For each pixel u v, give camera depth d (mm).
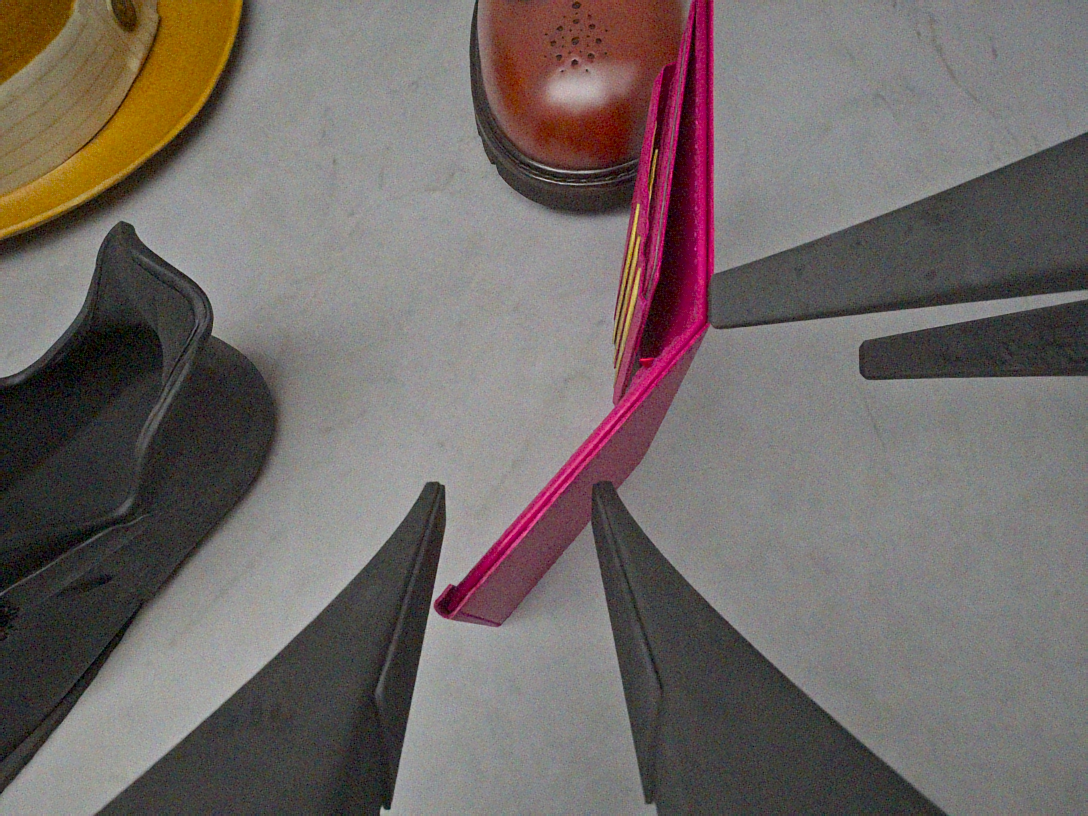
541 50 269
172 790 73
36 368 235
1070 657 260
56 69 307
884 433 288
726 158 331
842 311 131
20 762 248
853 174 327
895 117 337
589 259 314
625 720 255
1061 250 100
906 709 255
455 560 273
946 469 283
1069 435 287
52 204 324
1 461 258
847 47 351
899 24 355
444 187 327
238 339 304
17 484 271
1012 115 337
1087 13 356
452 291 310
